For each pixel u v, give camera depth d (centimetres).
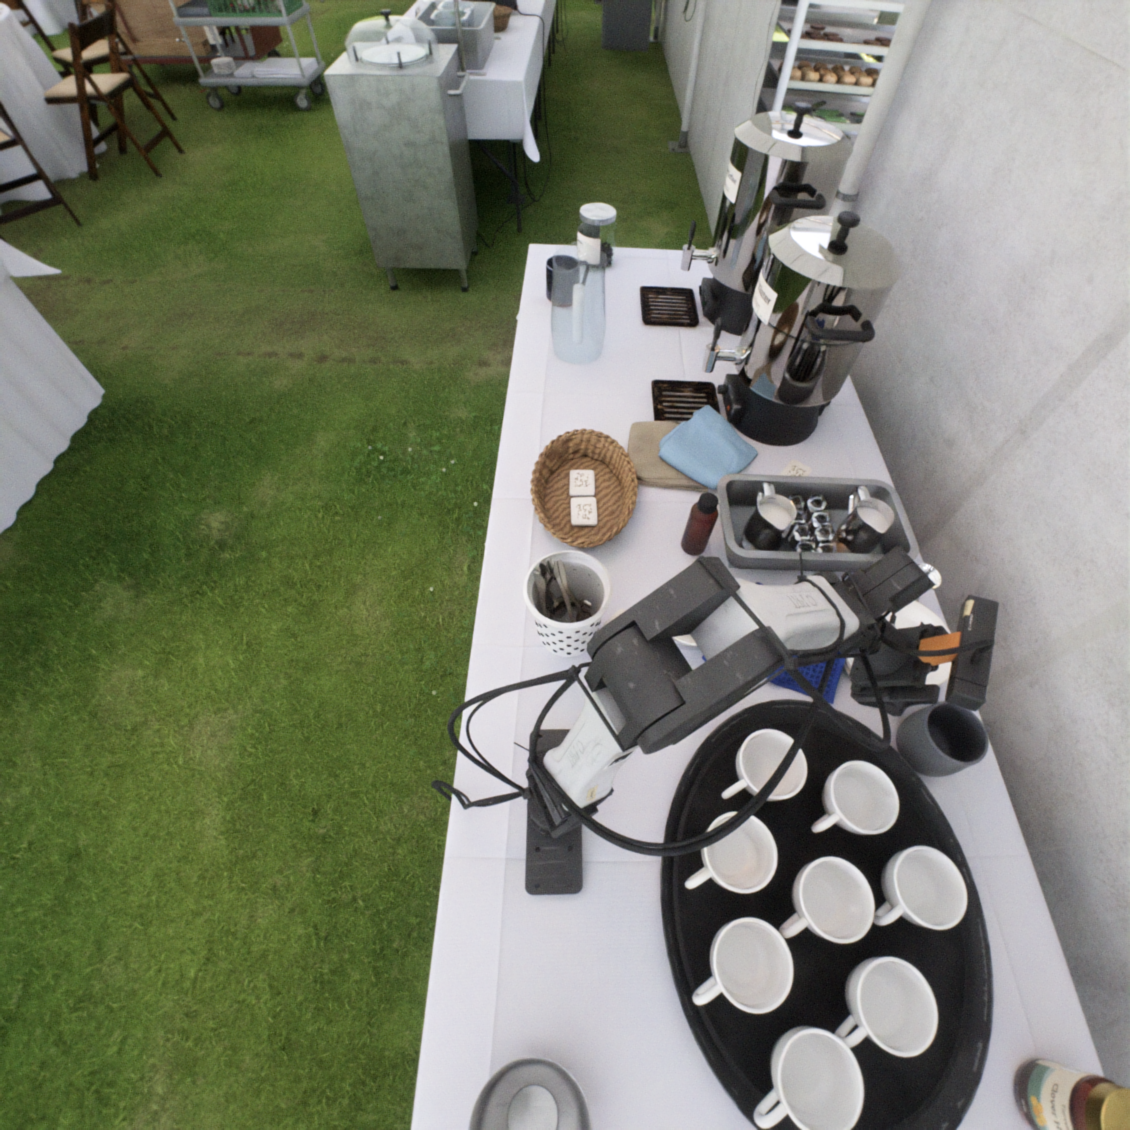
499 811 68.4
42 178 290.7
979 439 95.4
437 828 134.7
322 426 209.7
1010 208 87.9
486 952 60.0
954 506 102.2
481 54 226.2
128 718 145.8
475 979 58.6
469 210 252.7
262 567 174.3
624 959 60.2
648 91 446.5
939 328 107.0
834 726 75.2
